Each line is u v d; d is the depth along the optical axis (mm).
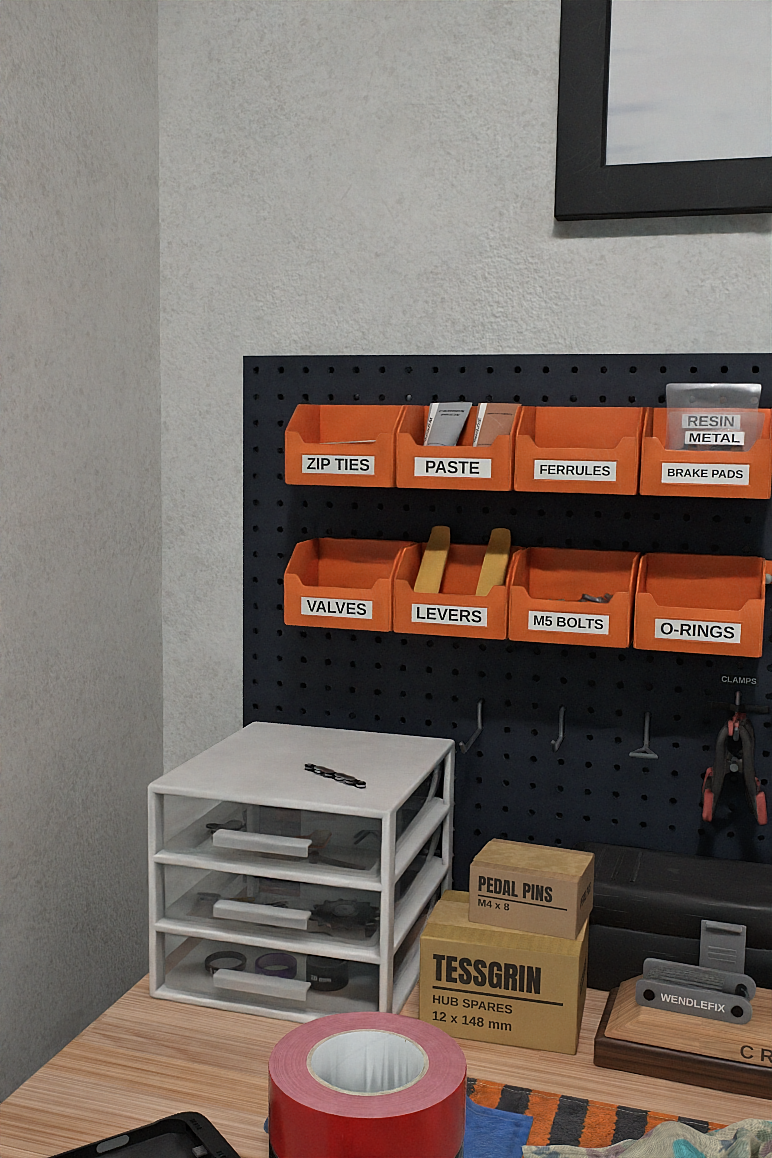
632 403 1002
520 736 1064
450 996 871
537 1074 826
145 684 1170
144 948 1196
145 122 1113
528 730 1062
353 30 1070
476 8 1034
